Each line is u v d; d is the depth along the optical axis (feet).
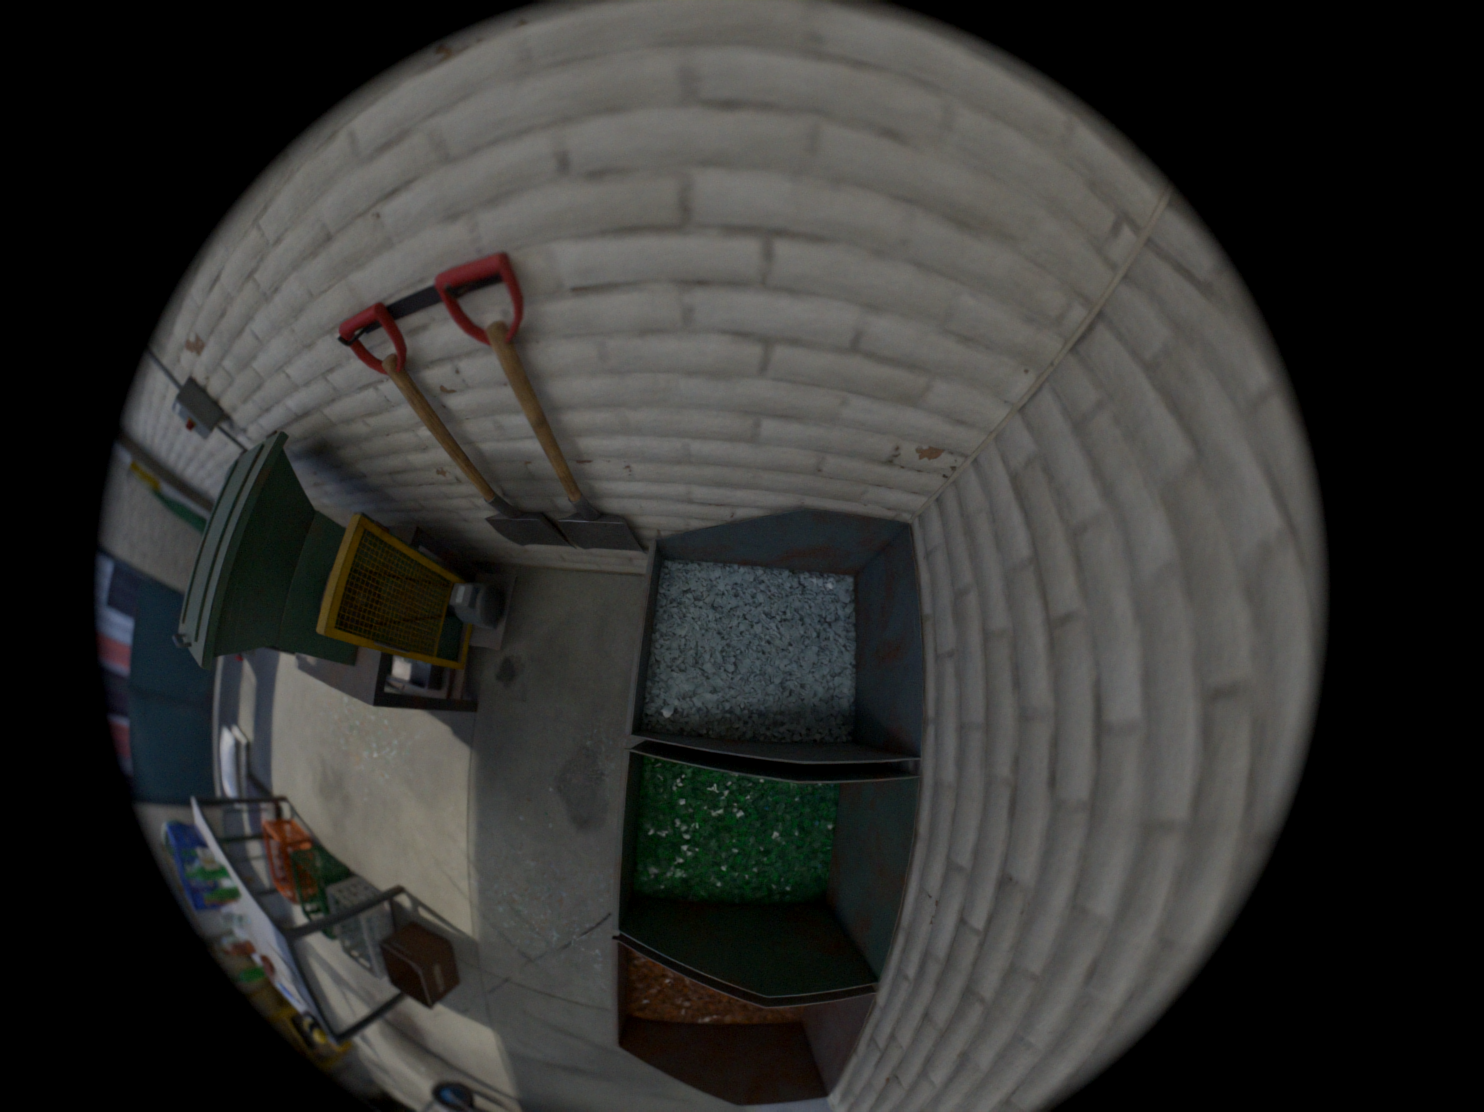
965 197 0.532
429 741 4.060
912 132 0.358
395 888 3.012
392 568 2.653
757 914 2.935
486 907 3.291
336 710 4.029
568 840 3.777
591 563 4.696
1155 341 0.401
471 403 1.856
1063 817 0.917
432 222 0.657
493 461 2.513
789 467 2.432
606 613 4.749
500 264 0.913
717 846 3.392
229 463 1.565
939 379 1.473
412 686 3.542
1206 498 0.376
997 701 1.627
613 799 3.992
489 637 3.919
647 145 0.562
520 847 3.687
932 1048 0.700
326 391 1.371
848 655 3.769
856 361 1.496
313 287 0.602
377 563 2.441
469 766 4.002
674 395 1.896
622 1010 2.212
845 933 2.425
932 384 1.521
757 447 2.285
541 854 3.680
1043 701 1.272
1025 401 1.370
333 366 1.208
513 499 3.116
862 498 2.709
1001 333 1.057
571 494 2.634
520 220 0.795
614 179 0.699
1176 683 0.516
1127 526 0.811
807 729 3.545
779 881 3.251
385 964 1.862
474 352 1.477
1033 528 1.443
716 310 1.324
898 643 2.860
